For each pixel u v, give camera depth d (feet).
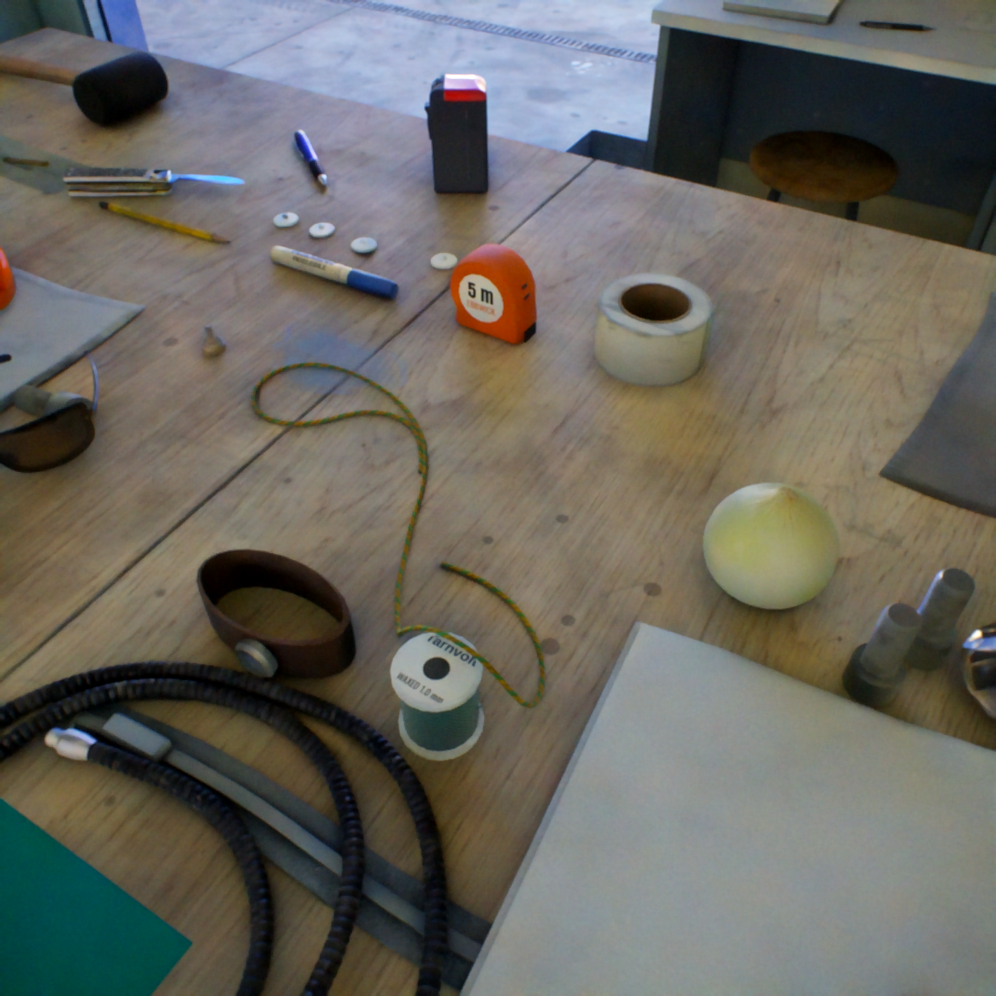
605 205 3.069
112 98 3.443
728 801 1.484
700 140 7.537
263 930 1.366
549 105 11.109
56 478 2.119
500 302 2.415
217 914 1.415
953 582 1.613
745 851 1.424
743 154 8.069
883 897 1.372
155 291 2.692
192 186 3.174
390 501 2.063
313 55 12.345
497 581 1.894
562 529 2.000
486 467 2.143
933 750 1.546
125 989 1.334
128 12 11.411
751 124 7.869
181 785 1.522
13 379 2.378
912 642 1.580
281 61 12.186
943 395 2.296
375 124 3.547
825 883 1.385
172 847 1.491
